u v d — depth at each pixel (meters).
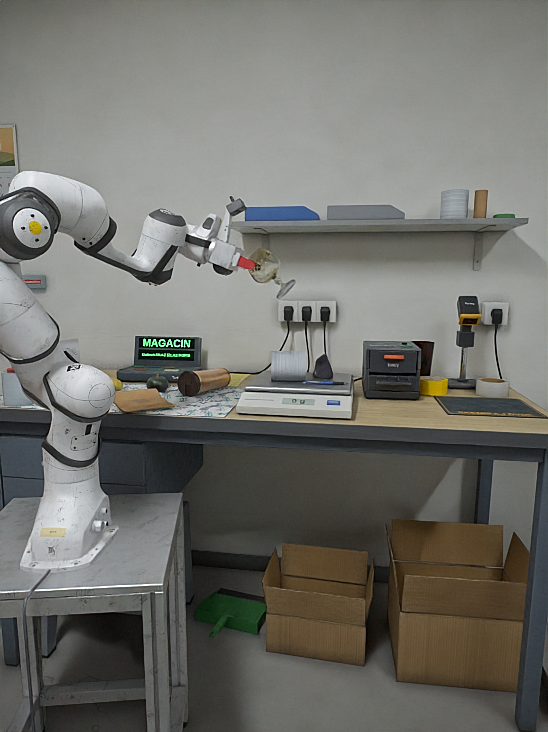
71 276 2.121
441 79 1.792
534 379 1.906
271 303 2.011
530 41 1.732
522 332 1.886
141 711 1.474
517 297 1.869
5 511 1.226
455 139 1.816
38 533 0.992
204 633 1.805
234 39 1.875
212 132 1.941
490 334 1.904
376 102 1.836
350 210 1.708
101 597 0.928
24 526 1.151
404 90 1.816
